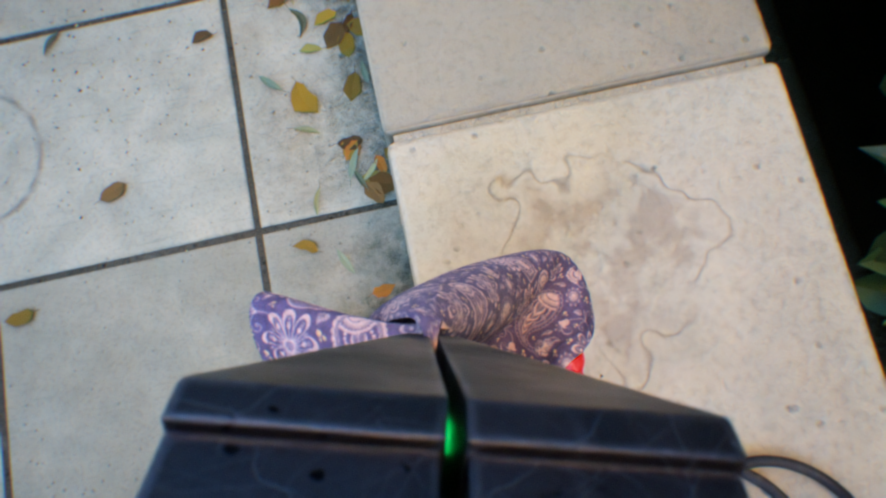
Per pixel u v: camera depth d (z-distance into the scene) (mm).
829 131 920
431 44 439
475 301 192
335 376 70
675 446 59
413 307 158
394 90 433
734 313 395
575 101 434
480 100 429
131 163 1024
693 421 62
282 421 58
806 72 944
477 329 198
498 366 93
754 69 425
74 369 965
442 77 434
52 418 952
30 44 1073
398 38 441
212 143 1024
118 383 958
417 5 445
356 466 57
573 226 410
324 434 58
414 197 419
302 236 989
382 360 89
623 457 59
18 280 997
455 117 430
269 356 185
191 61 1053
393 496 55
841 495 364
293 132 1021
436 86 433
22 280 998
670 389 388
